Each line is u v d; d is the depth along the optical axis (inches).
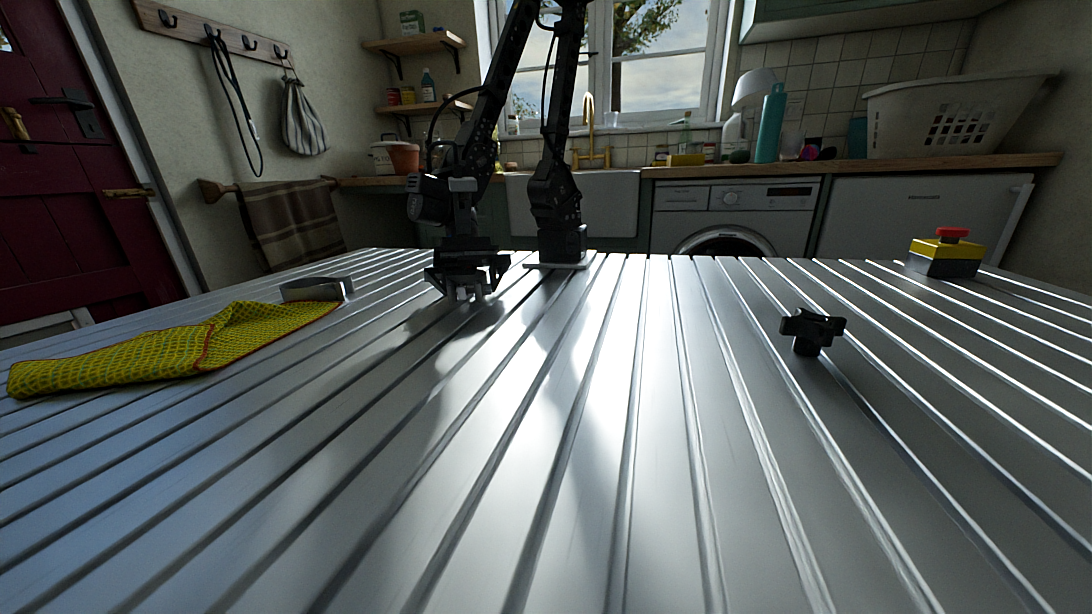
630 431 12.32
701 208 58.45
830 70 65.13
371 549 8.29
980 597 7.01
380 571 7.82
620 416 12.34
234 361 16.94
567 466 10.36
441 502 9.39
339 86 73.31
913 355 15.89
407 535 8.57
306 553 8.26
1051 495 9.02
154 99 47.06
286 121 60.89
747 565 7.68
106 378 14.96
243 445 11.67
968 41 59.45
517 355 16.63
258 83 58.79
